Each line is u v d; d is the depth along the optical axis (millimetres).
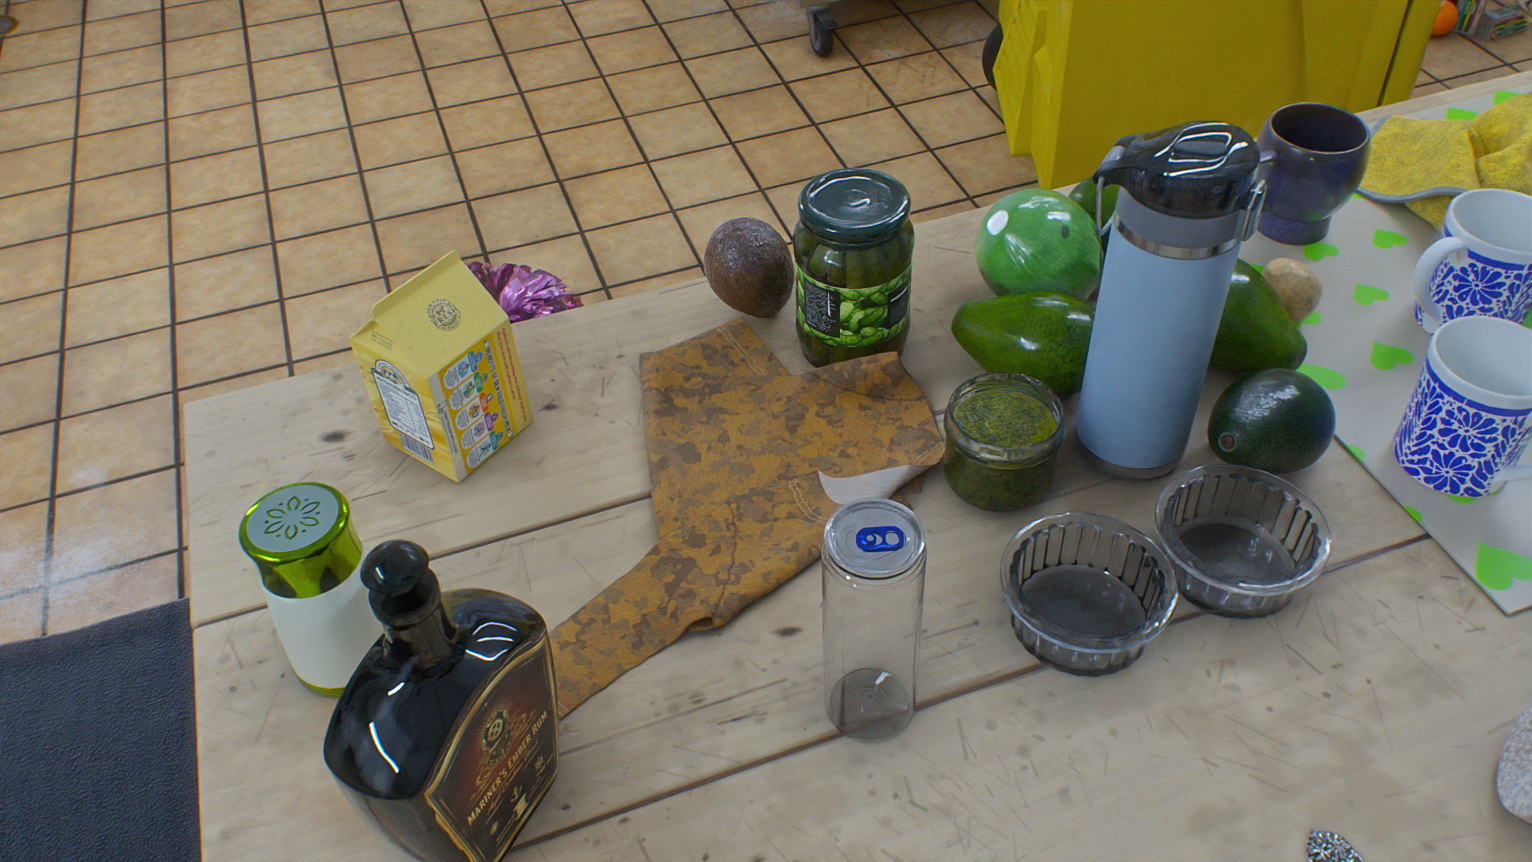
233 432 984
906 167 2772
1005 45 2558
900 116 2922
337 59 3176
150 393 2313
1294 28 2024
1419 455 896
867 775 758
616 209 2689
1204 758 761
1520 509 887
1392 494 903
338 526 737
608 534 899
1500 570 850
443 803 640
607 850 729
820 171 2771
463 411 910
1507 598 834
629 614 845
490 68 3127
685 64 3119
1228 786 747
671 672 814
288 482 944
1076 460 937
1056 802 743
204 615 859
